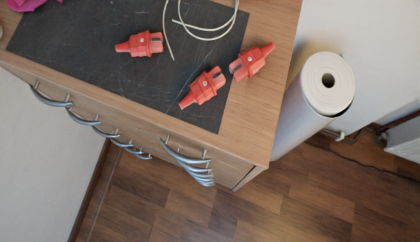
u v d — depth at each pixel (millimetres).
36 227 1047
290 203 1349
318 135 1435
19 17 548
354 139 1302
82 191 1326
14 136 837
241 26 514
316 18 740
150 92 487
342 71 680
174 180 1410
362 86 936
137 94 487
